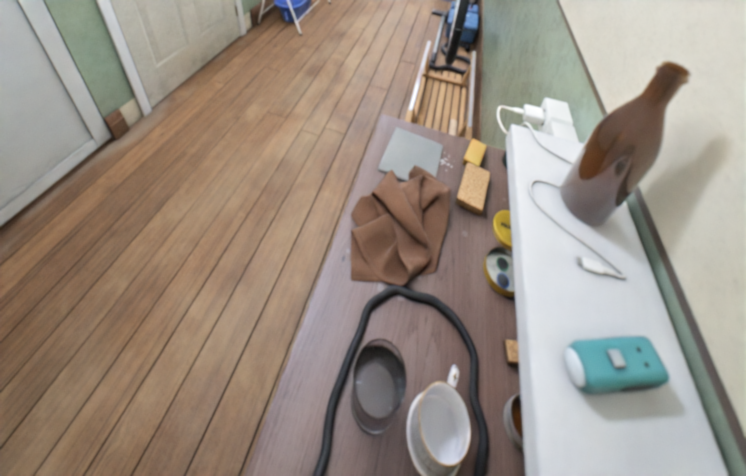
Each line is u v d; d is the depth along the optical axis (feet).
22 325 3.716
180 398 3.349
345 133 6.344
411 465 1.536
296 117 6.585
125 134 5.943
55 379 3.403
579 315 1.164
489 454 1.581
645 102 1.582
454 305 2.066
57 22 4.610
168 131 6.069
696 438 0.941
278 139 6.106
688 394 1.016
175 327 3.801
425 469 1.487
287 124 6.418
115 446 3.070
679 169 1.292
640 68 1.677
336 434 1.597
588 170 1.681
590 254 1.339
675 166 1.315
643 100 1.600
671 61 1.464
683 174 1.268
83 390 3.344
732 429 0.913
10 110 4.325
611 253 1.348
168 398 3.343
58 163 5.040
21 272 4.124
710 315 1.046
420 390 1.743
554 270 1.279
